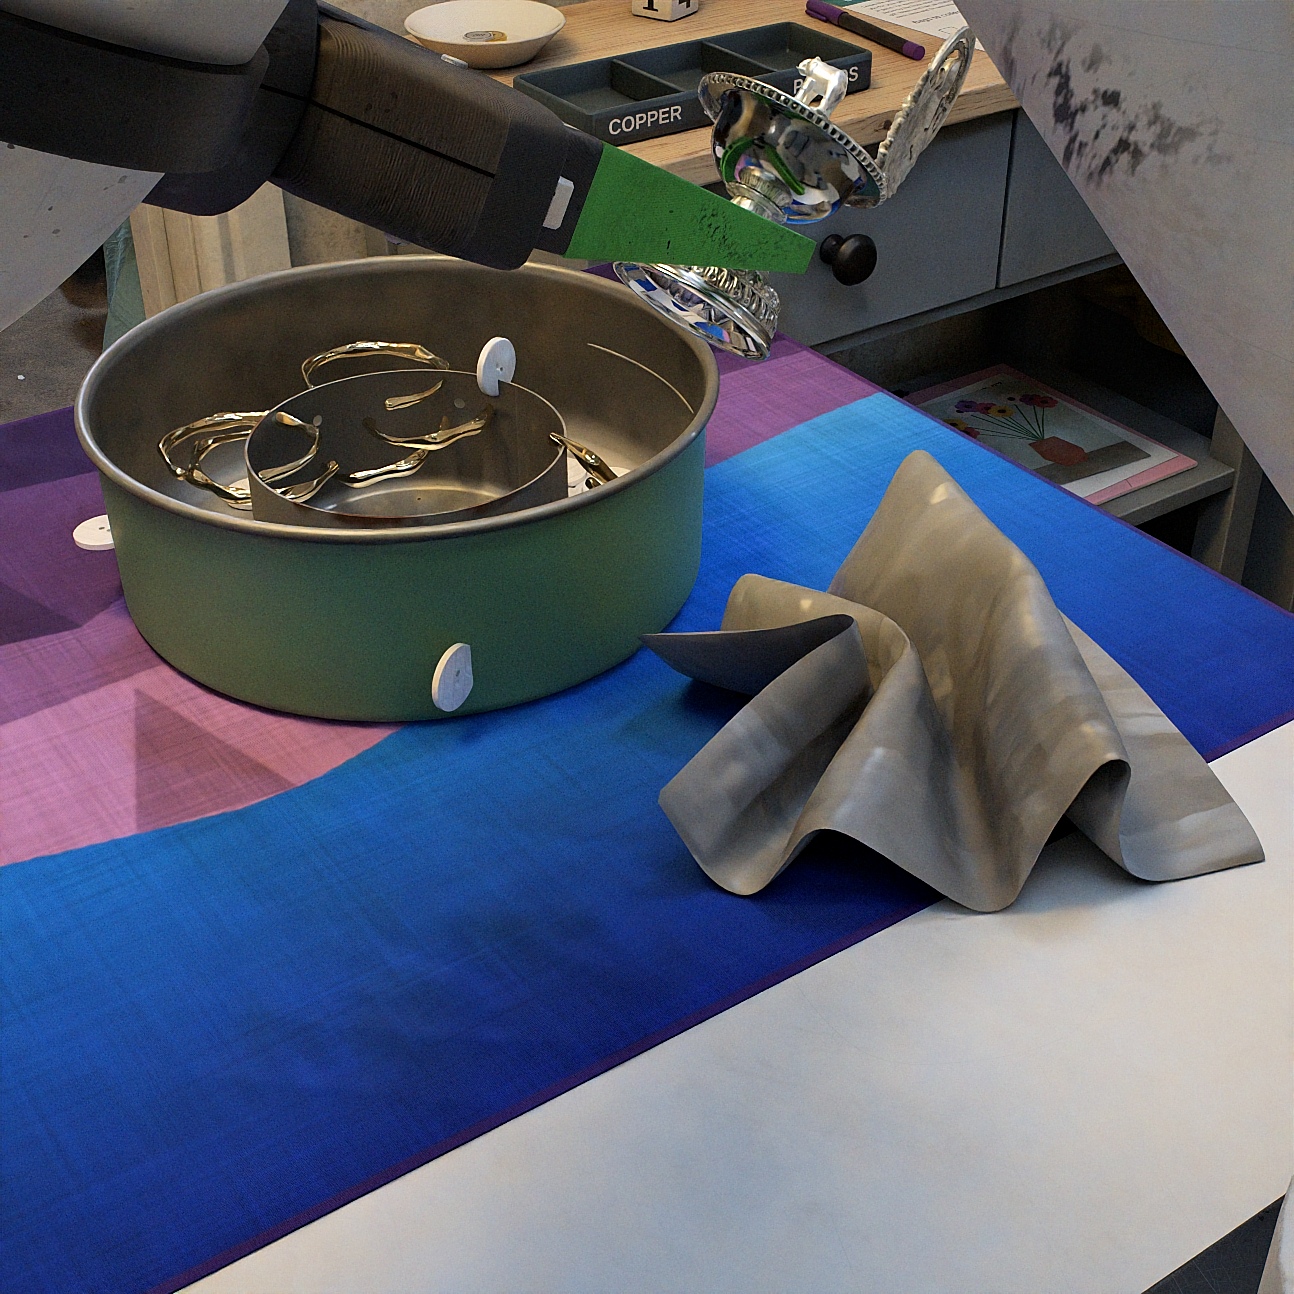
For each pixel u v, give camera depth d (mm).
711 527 824
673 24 1347
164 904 619
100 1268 499
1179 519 1863
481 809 661
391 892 624
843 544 812
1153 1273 499
